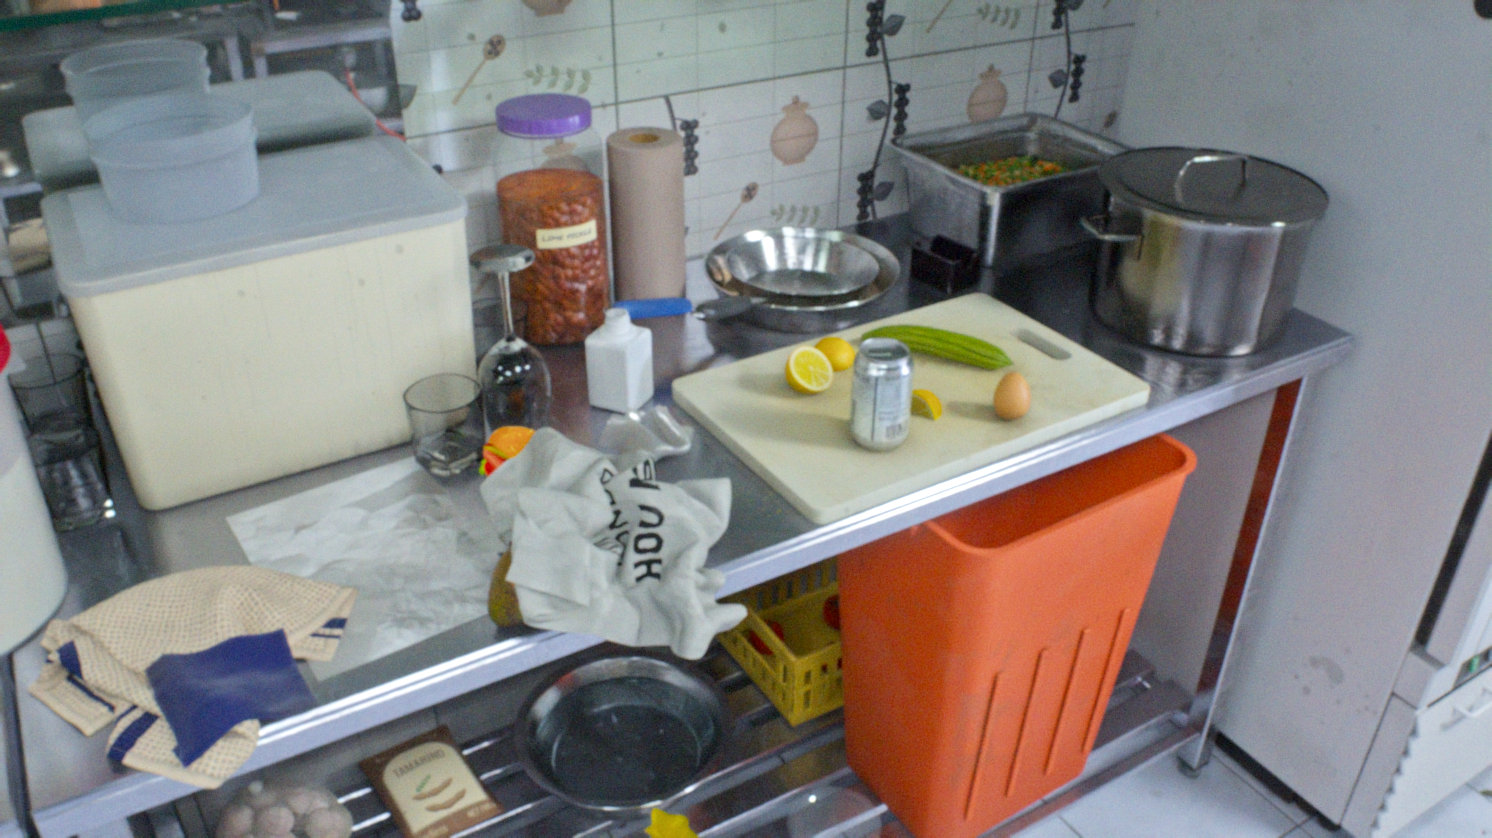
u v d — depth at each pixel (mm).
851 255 1766
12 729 1034
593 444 1390
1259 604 1973
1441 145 1508
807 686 1966
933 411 1398
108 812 960
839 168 1931
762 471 1327
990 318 1631
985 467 1355
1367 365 1685
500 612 1093
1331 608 1848
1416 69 1510
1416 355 1616
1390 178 1581
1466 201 1499
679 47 1687
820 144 1889
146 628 1070
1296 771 1994
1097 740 1984
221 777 974
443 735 1945
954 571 1479
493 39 1545
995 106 2042
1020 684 1640
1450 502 1627
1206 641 2100
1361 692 1838
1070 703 1758
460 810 1810
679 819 1577
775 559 1236
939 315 1637
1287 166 1653
